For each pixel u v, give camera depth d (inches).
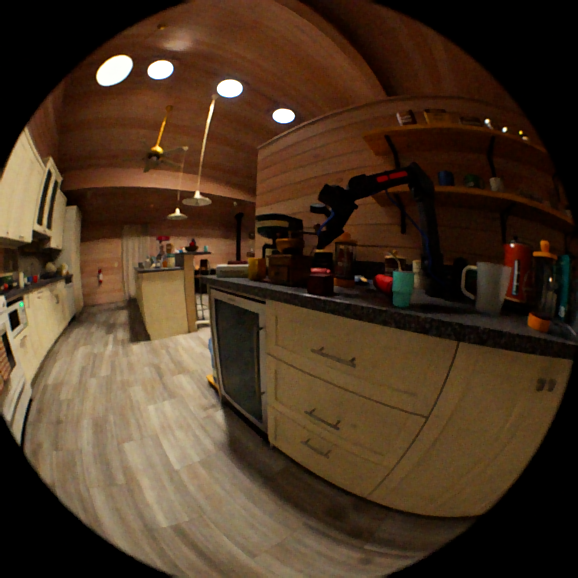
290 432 26.21
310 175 44.96
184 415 39.27
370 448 16.06
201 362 67.86
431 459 10.11
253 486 22.11
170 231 187.98
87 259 122.28
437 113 15.12
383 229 34.45
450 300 17.20
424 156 24.04
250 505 17.60
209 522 12.18
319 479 23.59
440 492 6.98
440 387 11.02
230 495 19.33
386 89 37.91
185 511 13.13
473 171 17.05
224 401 45.47
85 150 56.09
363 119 30.60
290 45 27.78
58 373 32.41
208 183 156.26
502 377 6.42
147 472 18.82
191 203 96.56
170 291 86.35
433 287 19.23
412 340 13.21
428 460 10.35
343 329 18.13
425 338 12.35
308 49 28.66
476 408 7.93
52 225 51.98
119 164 90.33
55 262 72.96
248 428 38.22
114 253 144.90
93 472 10.43
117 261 148.76
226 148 130.41
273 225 38.77
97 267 132.34
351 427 18.10
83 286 121.78
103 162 77.93
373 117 28.68
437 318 11.09
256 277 32.30
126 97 43.15
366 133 24.62
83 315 99.89
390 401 14.58
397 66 20.13
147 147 65.39
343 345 18.55
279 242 27.56
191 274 93.13
